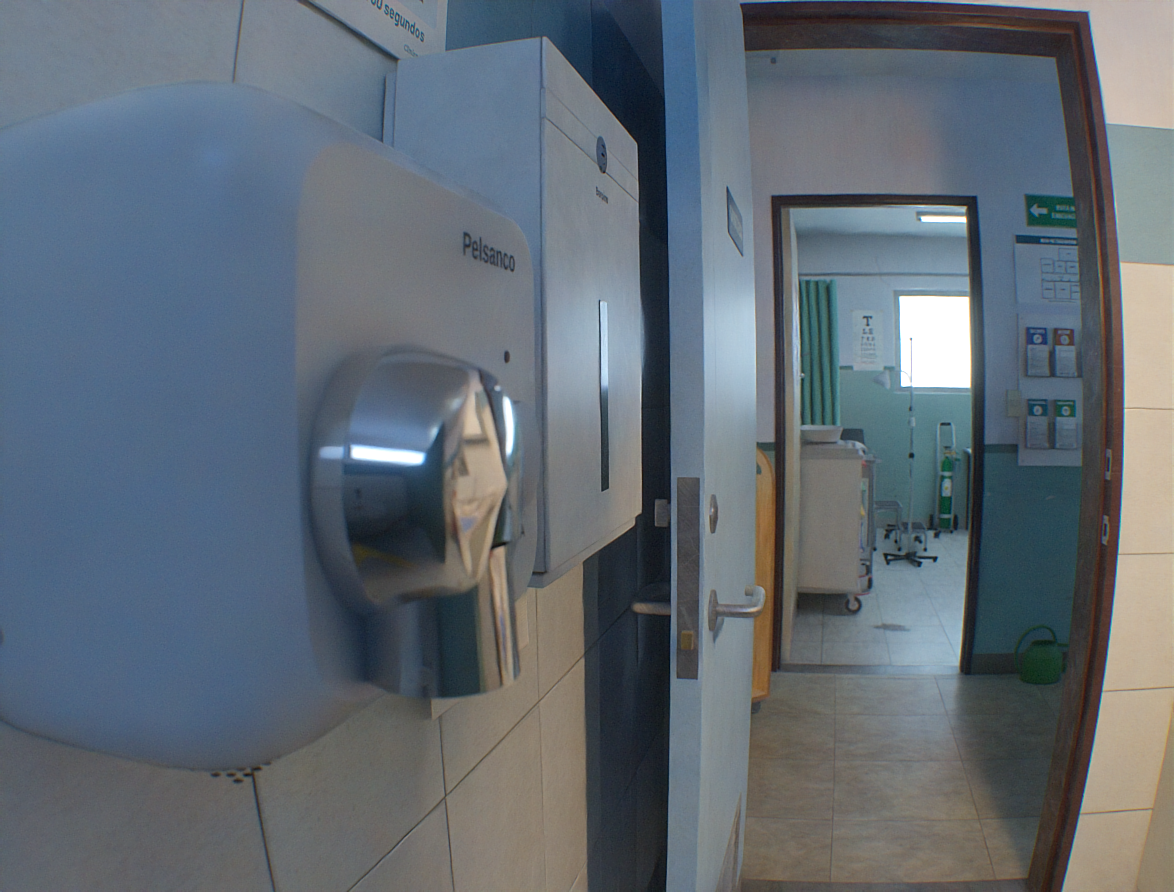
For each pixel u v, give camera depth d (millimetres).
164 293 222
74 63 301
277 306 233
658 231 1586
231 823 419
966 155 3458
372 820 574
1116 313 1571
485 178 557
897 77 3504
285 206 232
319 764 513
